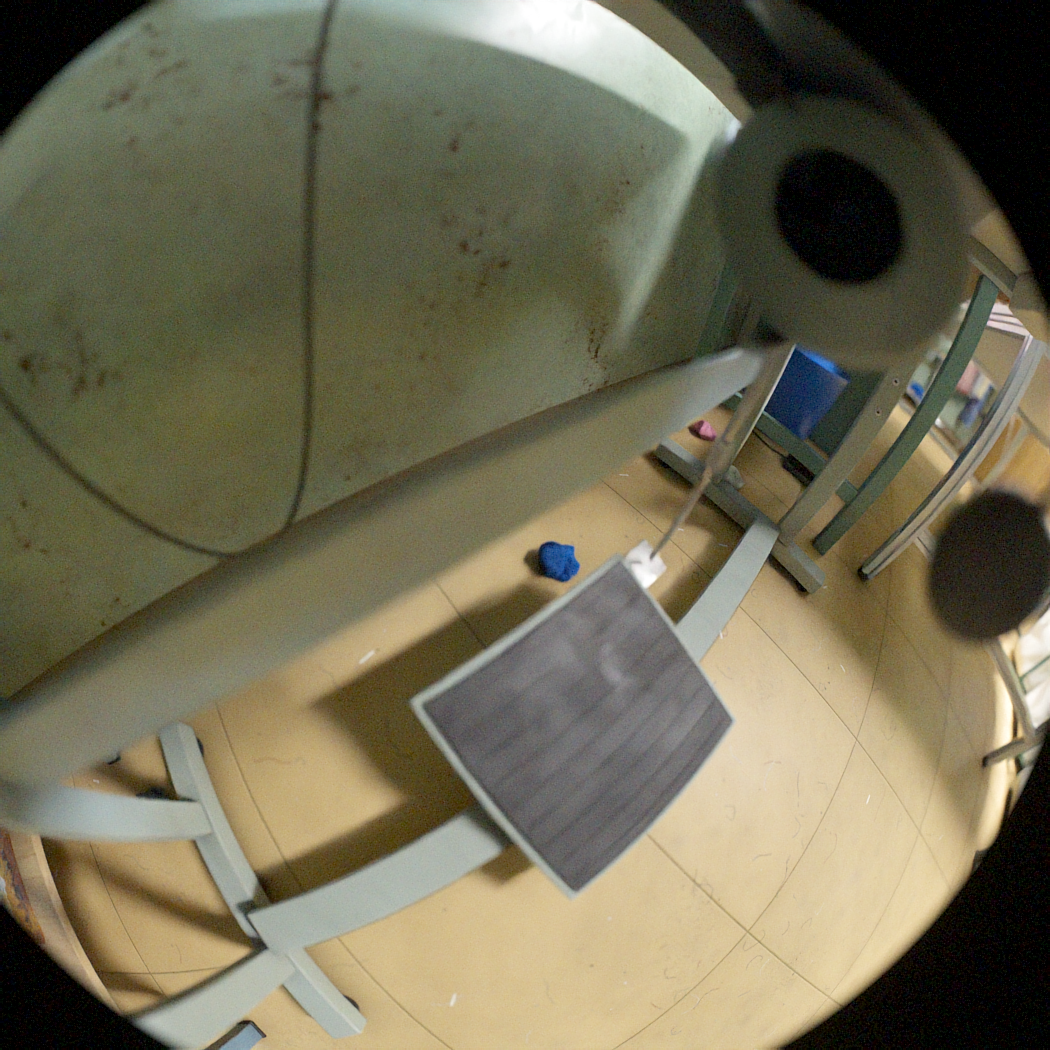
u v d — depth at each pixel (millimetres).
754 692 425
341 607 174
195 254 181
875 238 121
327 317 300
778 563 584
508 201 307
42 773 73
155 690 118
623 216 399
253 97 109
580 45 157
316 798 340
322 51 77
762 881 225
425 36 119
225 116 109
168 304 193
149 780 297
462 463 168
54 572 222
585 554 595
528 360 512
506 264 371
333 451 414
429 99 179
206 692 145
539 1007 152
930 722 278
